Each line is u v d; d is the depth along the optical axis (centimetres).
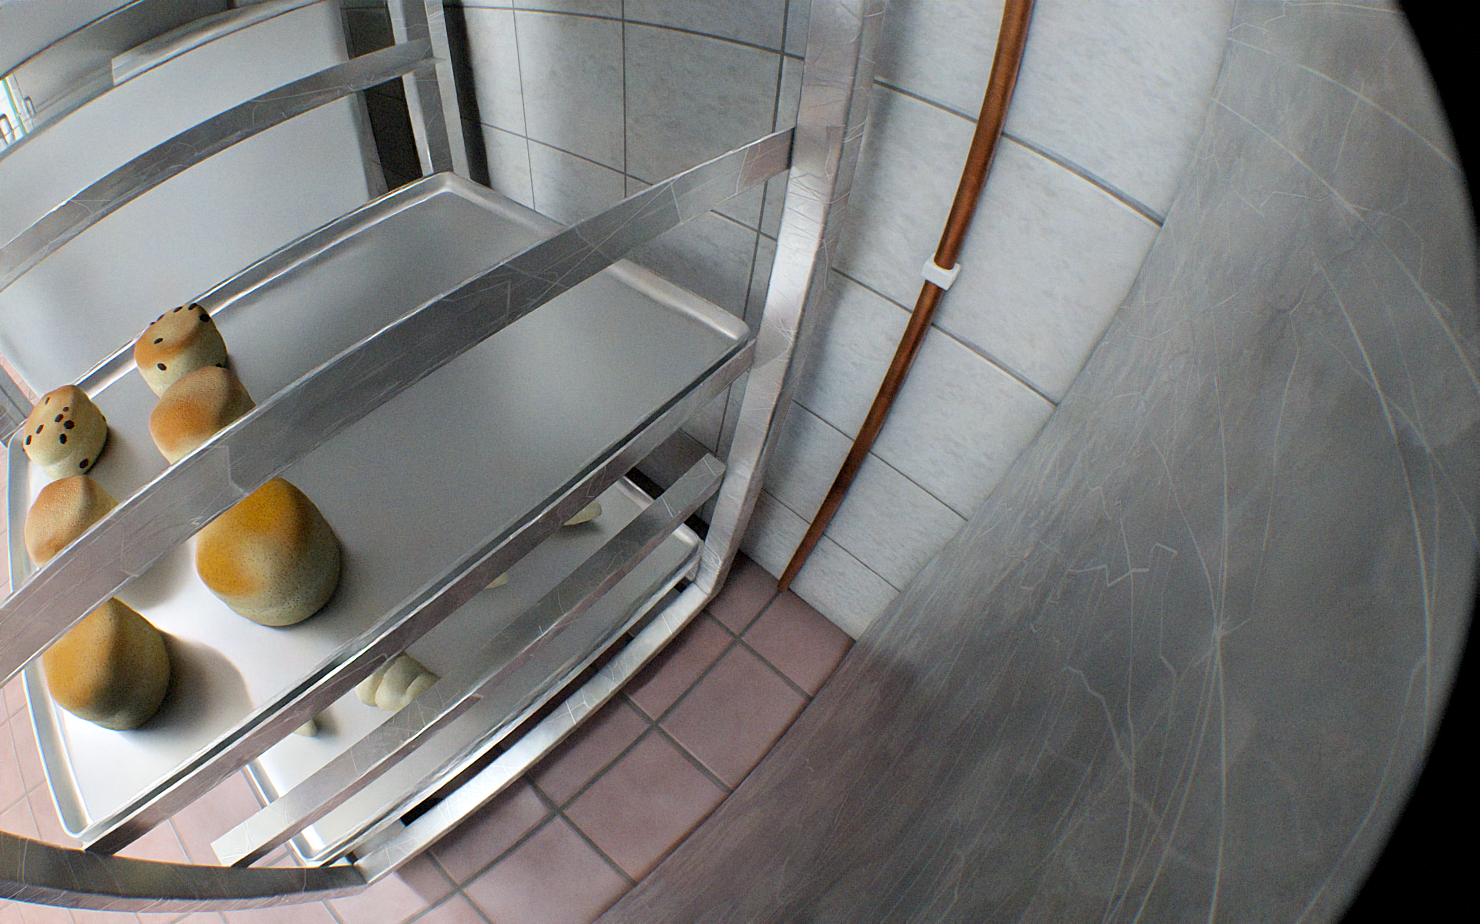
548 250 16.1
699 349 33.7
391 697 40.9
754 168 21.4
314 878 30.0
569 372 32.9
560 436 29.8
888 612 44.8
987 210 27.5
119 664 17.4
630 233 18.3
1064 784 5.8
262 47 44.1
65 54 81.5
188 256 51.6
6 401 30.2
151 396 33.9
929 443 40.7
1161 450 9.5
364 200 64.4
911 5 23.4
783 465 57.2
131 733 18.7
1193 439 7.8
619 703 61.1
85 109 34.2
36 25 9.8
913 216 32.0
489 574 24.5
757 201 41.5
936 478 41.8
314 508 23.6
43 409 27.6
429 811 41.5
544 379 32.6
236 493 12.7
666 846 49.3
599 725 59.4
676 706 60.4
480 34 53.0
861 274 37.9
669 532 40.1
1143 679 5.6
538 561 53.2
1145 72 14.8
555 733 46.5
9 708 53.1
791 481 57.6
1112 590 8.7
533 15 46.0
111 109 36.3
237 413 27.3
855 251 37.3
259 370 34.8
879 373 41.5
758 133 37.6
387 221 46.7
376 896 45.2
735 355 30.9
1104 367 19.2
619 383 32.1
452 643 47.9
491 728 41.3
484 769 44.3
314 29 46.7
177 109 41.6
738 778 53.9
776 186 39.3
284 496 22.6
